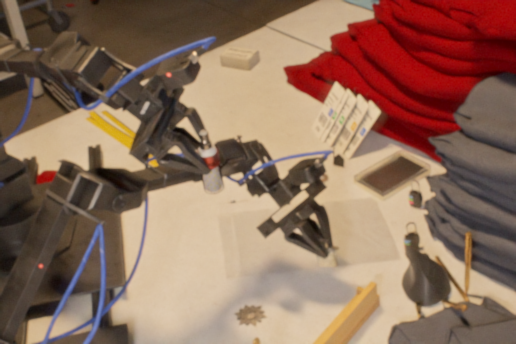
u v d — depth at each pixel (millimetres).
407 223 1576
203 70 2197
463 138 1416
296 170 1293
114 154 1894
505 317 1299
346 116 1791
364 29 1769
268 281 1481
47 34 4752
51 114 3963
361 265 1491
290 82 2070
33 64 1154
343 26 2329
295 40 2289
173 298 1471
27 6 4548
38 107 4034
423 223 1571
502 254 1358
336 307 1409
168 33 4598
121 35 4640
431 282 1382
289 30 2346
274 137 1882
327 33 2303
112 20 4827
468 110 1448
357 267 1487
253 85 2099
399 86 1709
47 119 3926
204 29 4593
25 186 1544
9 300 1125
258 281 1484
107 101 1065
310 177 1284
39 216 1133
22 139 1993
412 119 1685
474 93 1445
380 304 1404
